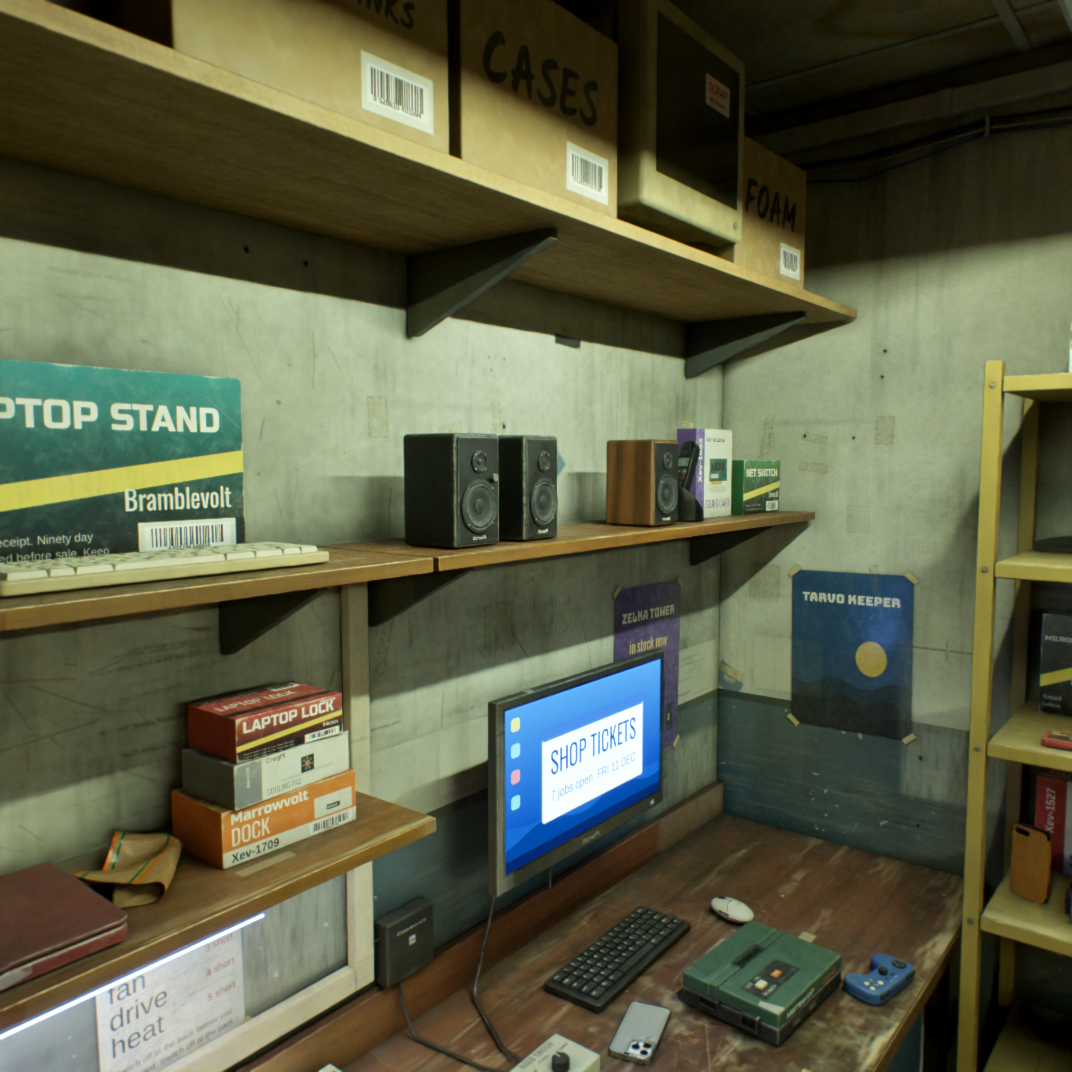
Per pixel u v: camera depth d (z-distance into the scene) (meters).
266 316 1.298
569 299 1.864
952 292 2.055
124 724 1.164
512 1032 1.548
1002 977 2.059
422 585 1.387
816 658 2.311
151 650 1.187
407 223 1.289
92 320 1.105
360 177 1.080
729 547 2.250
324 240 1.370
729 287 1.769
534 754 1.550
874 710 2.228
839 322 2.218
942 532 2.104
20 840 1.072
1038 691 2.004
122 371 1.083
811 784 2.347
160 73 0.791
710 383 2.367
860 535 2.223
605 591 2.028
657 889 2.062
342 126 0.940
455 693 1.655
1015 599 1.987
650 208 1.437
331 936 1.455
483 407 1.673
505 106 1.173
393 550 1.302
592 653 2.000
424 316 1.480
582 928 1.891
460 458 1.300
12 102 0.856
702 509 1.899
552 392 1.836
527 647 1.816
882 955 1.740
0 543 0.985
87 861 1.106
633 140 1.403
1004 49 1.923
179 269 1.190
